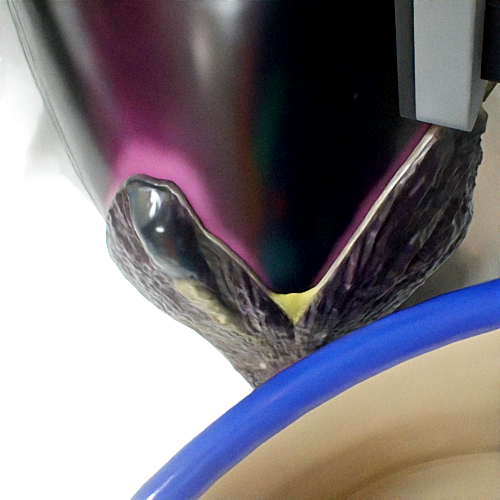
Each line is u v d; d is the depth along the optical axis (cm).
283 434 6.7
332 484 12.4
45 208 17.4
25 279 17.1
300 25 11.5
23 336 16.9
